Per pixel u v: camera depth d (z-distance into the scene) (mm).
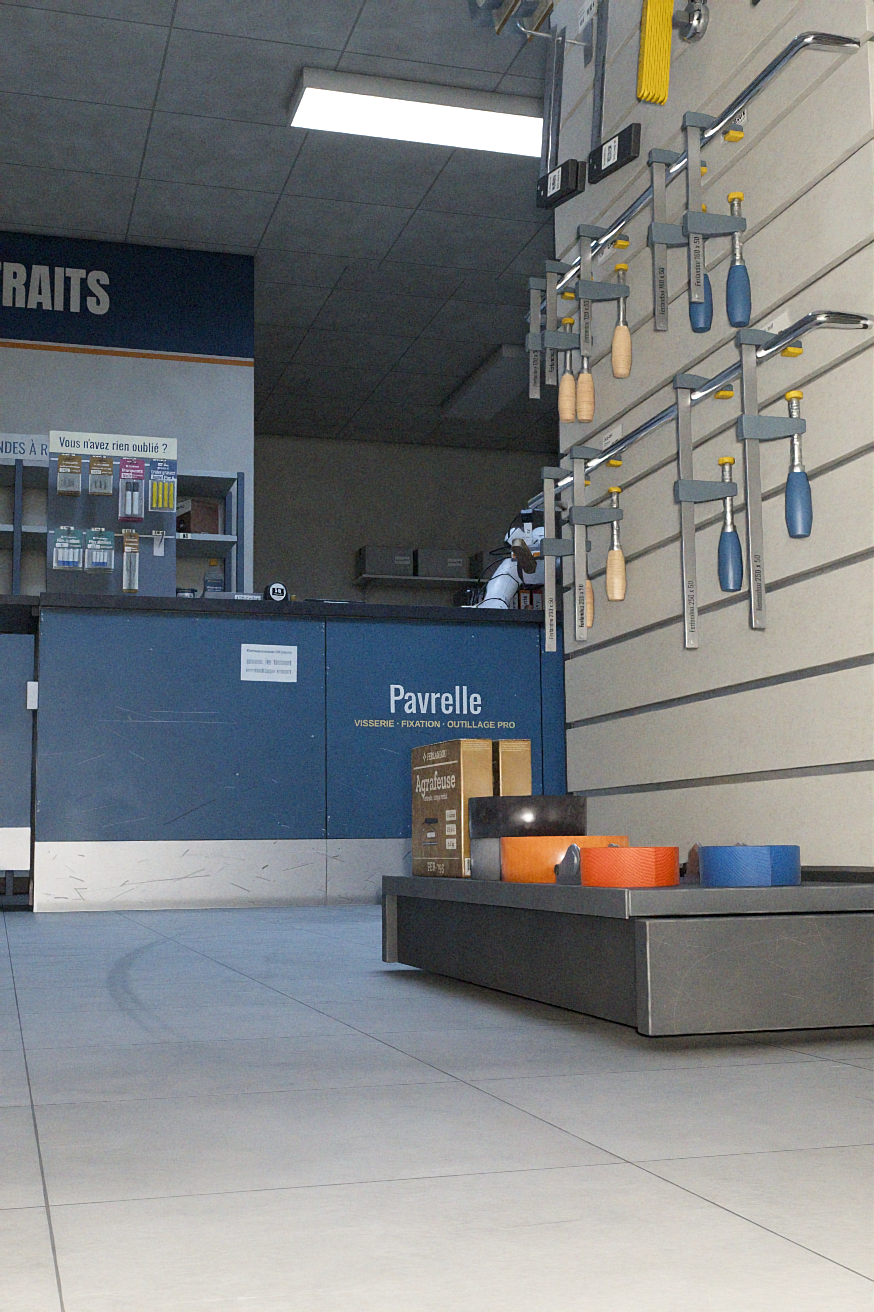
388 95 5458
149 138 5912
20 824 4309
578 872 1474
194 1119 943
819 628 1508
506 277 7396
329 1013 1544
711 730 1731
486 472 10543
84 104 5637
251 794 4490
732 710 1683
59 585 4695
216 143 5960
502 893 1579
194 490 6740
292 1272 599
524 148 5882
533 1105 980
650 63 1768
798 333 1445
